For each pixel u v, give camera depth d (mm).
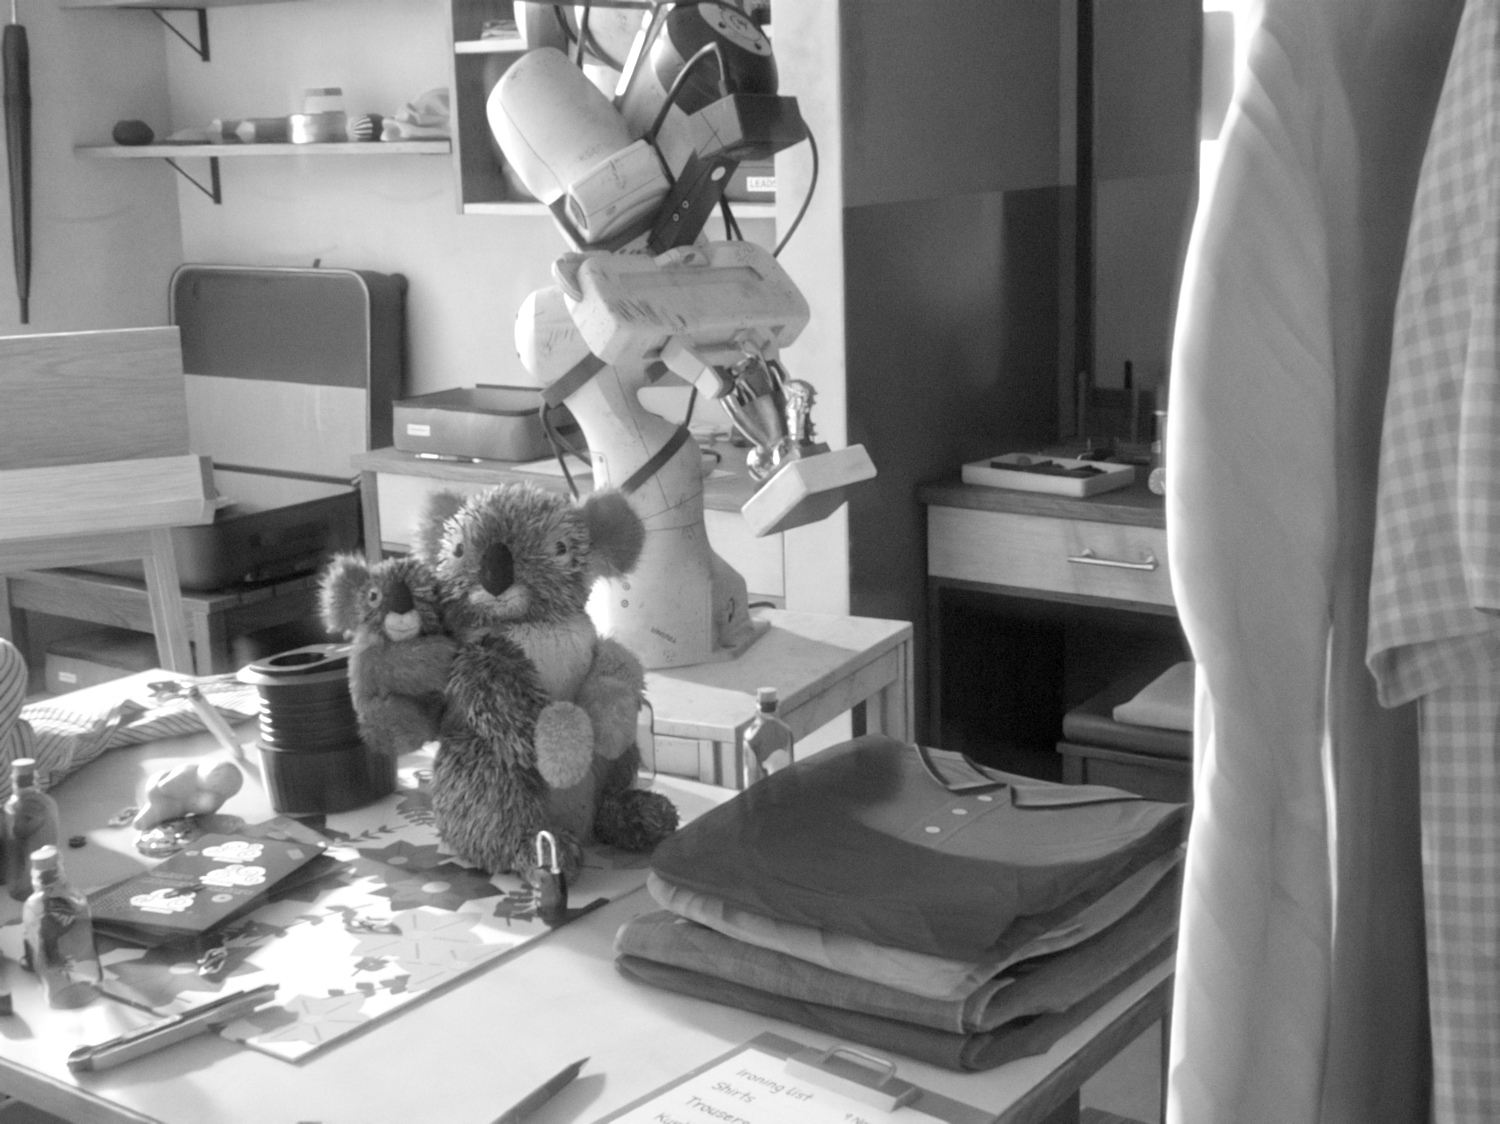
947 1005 1184
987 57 3053
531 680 1466
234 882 1465
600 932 1406
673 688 2014
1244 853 811
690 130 1536
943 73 2957
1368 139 854
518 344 2061
